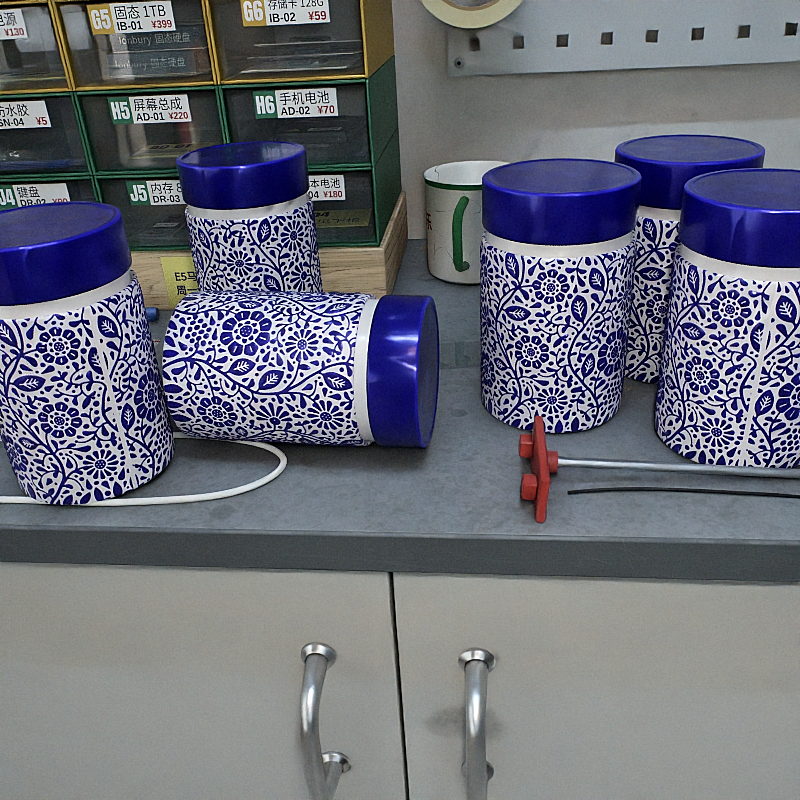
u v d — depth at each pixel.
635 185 0.399
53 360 0.369
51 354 0.367
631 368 0.501
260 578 0.430
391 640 0.444
